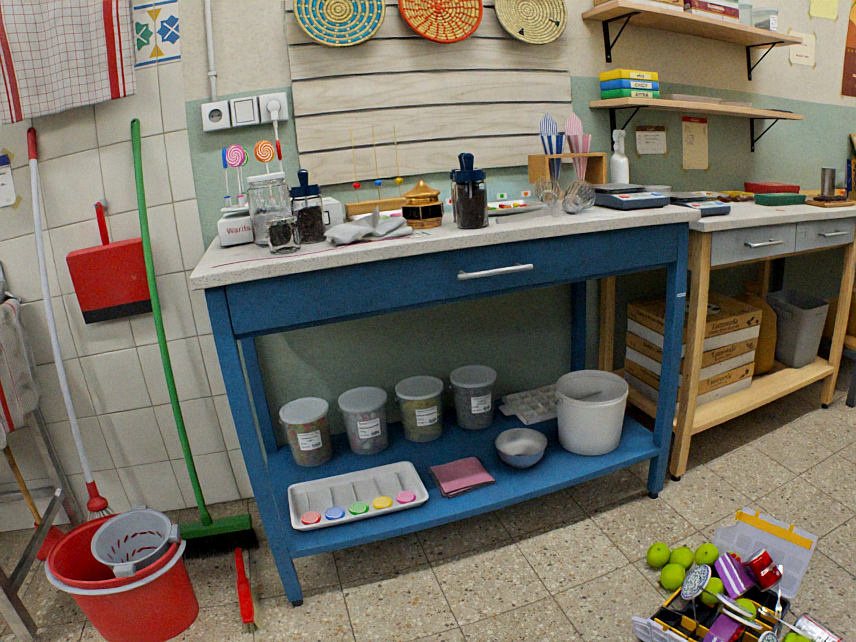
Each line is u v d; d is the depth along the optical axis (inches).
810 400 74.15
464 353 70.47
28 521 58.56
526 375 74.39
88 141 49.32
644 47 65.10
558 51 61.21
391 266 41.35
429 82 58.14
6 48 40.23
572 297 71.52
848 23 75.33
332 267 39.15
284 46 53.03
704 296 53.75
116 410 58.76
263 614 47.62
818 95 77.75
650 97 60.12
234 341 39.46
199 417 62.24
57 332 53.95
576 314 71.23
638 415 78.97
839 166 84.49
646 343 67.20
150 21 47.44
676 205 54.42
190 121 52.54
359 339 65.68
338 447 64.26
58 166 48.95
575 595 47.13
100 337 55.85
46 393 55.30
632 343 70.18
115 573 38.57
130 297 54.20
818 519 49.03
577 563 51.44
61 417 56.68
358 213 54.84
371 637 44.65
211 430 63.17
